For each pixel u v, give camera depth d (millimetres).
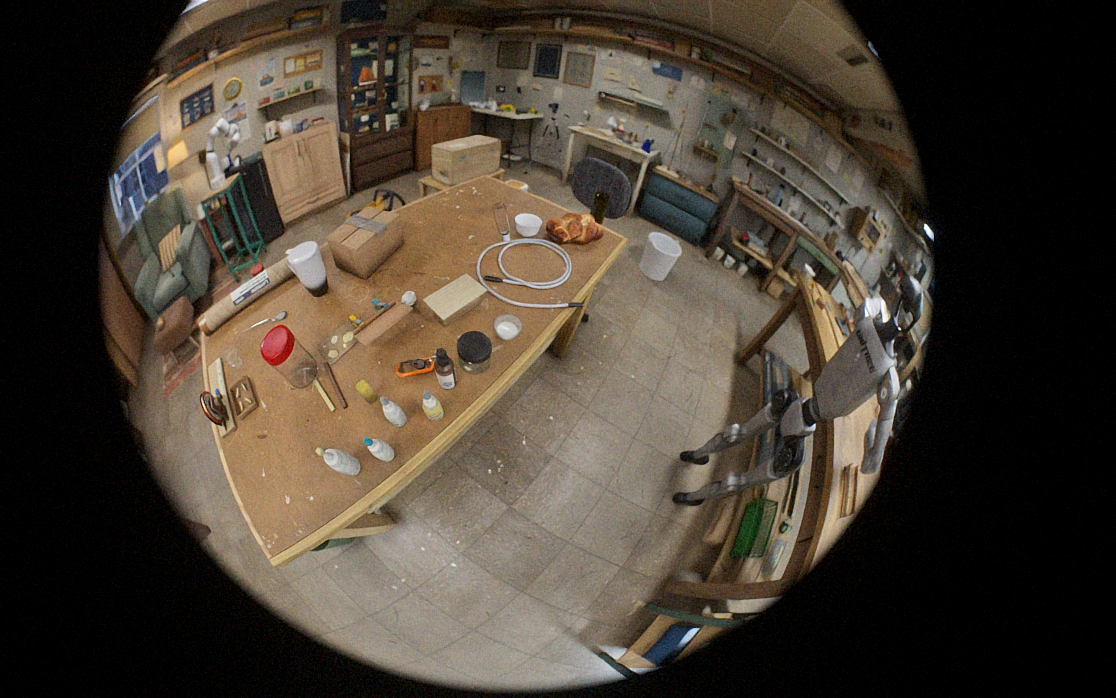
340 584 309
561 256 829
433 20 2168
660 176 2475
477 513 762
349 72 1769
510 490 859
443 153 1855
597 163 1314
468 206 1011
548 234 916
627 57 2307
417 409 429
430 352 529
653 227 2728
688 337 1576
